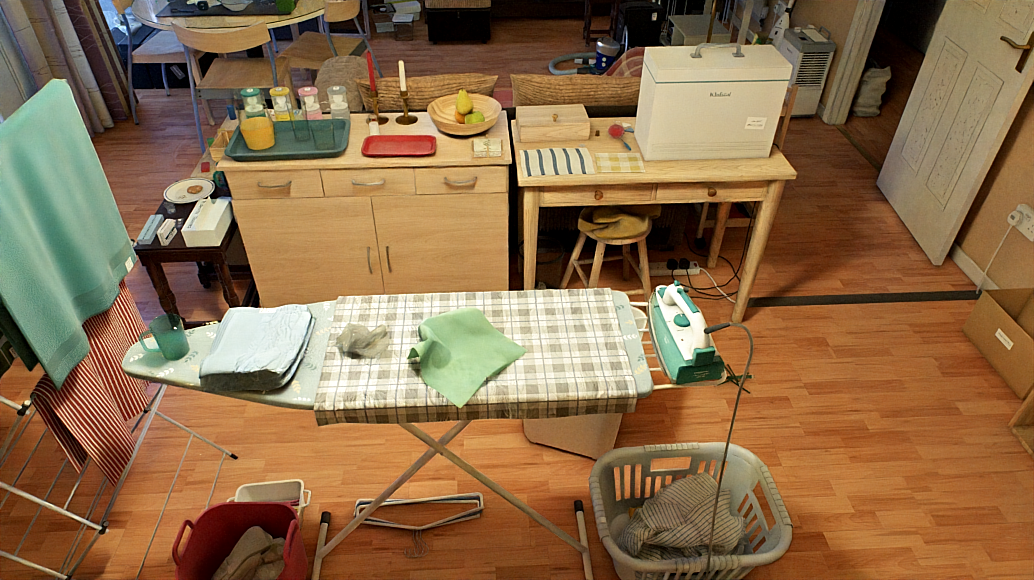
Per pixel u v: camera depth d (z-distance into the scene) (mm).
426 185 2523
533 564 2101
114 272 1678
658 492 2108
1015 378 2643
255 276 2742
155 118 4517
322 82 3309
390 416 1411
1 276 1265
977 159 2966
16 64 4013
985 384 2684
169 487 2313
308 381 1443
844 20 4233
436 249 2706
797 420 2542
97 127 4293
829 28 4413
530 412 1426
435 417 1421
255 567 1949
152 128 4404
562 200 2526
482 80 2883
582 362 1486
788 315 3000
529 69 5182
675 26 5173
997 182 3031
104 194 1630
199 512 2239
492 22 6019
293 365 1448
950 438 2478
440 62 5289
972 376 2717
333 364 1480
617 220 2658
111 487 2313
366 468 2374
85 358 1613
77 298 1551
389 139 2560
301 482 2216
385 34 5777
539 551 2134
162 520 2216
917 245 3411
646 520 2005
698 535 1924
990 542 2160
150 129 4392
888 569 2090
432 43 5611
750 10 4616
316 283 2780
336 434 2488
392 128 2653
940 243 3218
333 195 2529
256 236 2623
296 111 3386
